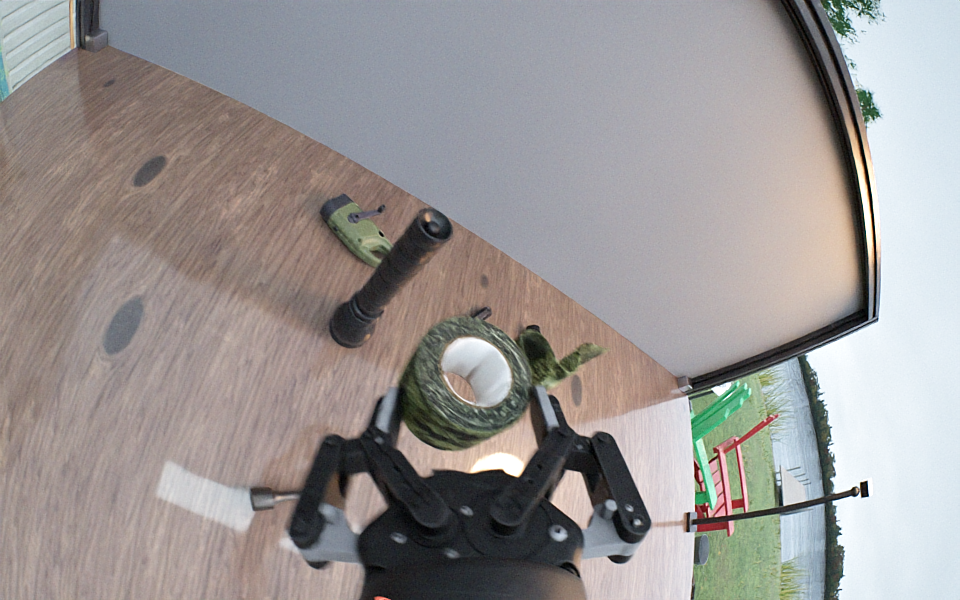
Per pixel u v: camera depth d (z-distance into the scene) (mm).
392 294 326
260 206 405
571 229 596
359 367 417
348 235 444
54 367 180
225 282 346
